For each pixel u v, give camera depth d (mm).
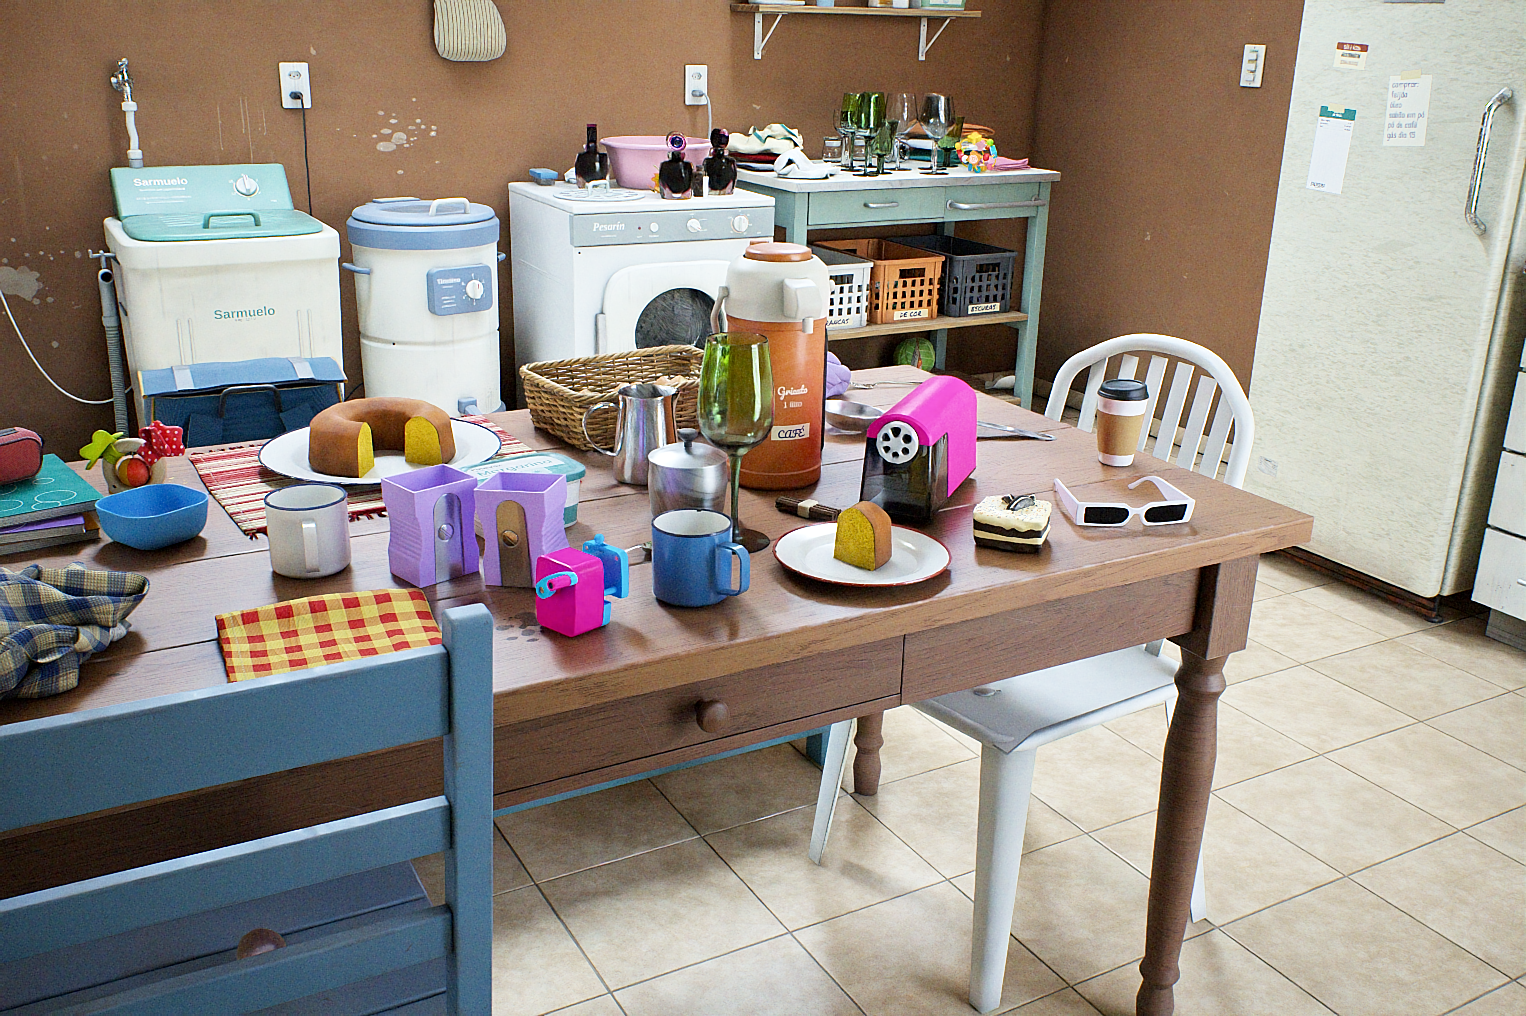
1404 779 2606
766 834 2381
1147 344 2125
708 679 1359
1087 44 4759
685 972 2032
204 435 1981
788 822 2418
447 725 1055
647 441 1704
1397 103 3084
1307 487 3448
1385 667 3065
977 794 2520
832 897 2214
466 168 4081
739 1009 1959
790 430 1687
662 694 1338
